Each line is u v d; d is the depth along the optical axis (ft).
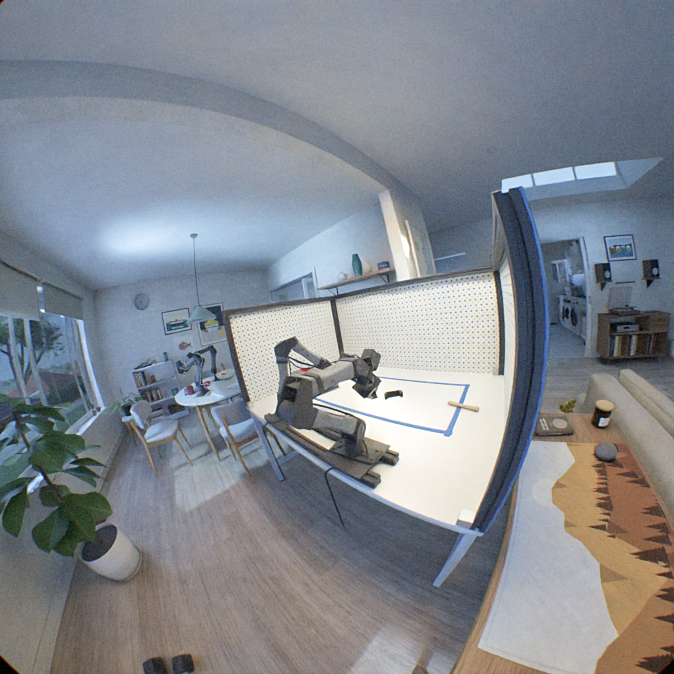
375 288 4.932
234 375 7.556
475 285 3.307
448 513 1.024
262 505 3.392
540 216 5.825
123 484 2.756
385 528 2.554
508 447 0.658
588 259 4.406
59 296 2.536
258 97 1.619
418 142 3.233
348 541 2.370
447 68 1.042
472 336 3.549
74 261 2.796
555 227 5.389
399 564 1.681
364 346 5.717
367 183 4.076
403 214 4.927
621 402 0.811
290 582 1.465
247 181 4.026
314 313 5.695
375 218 6.966
